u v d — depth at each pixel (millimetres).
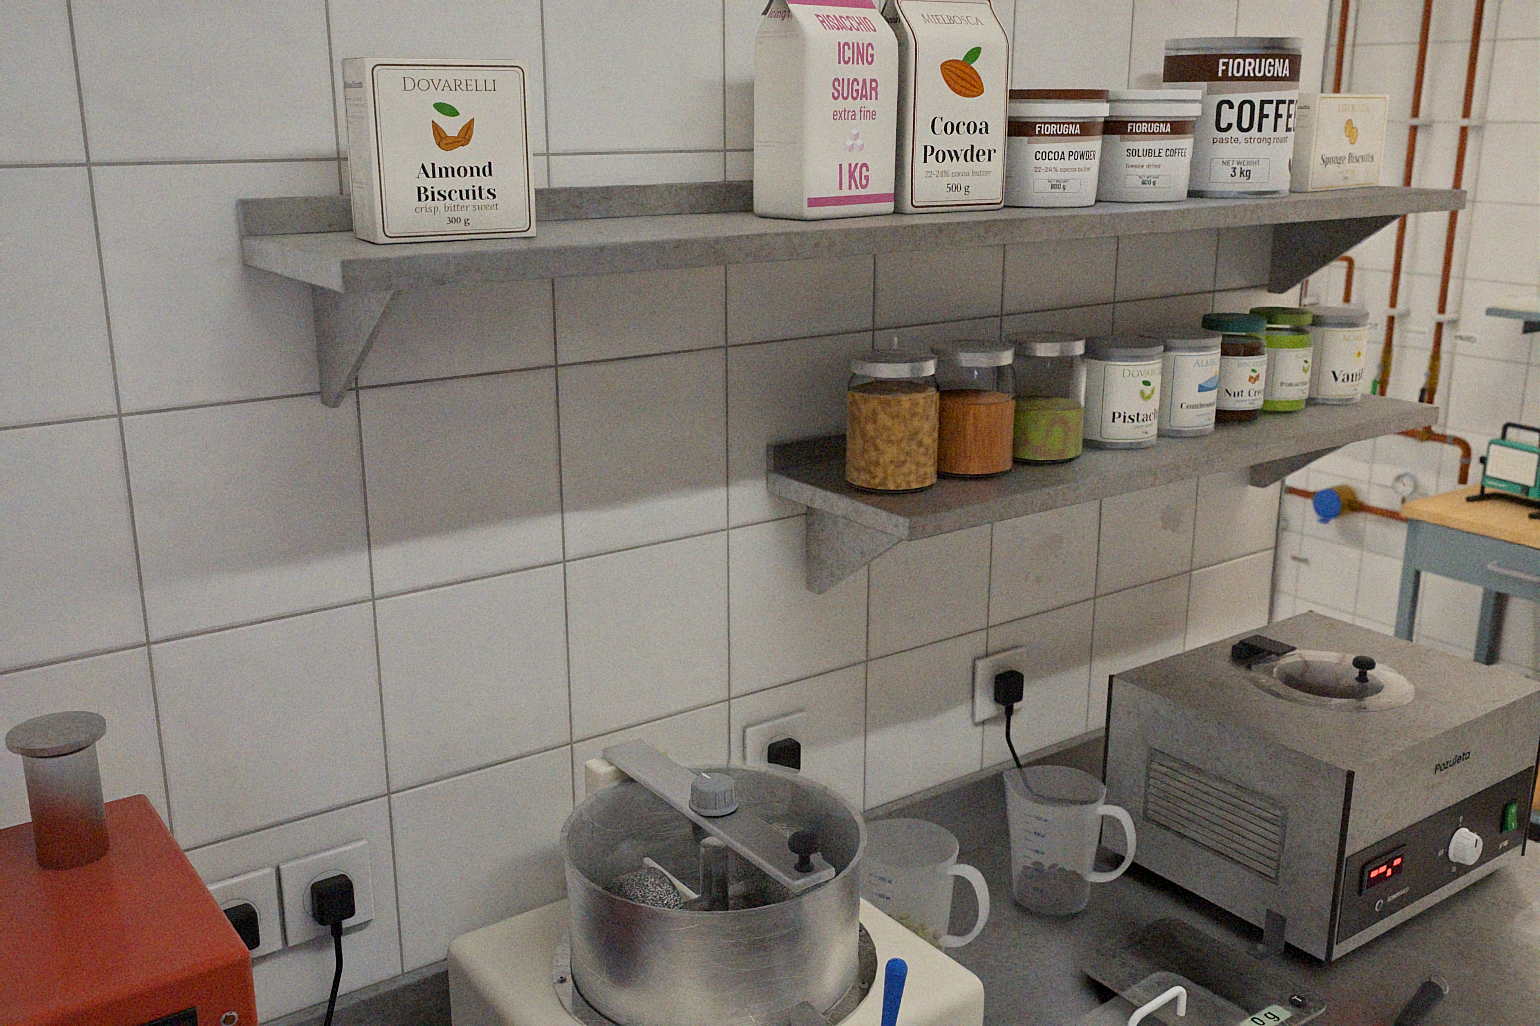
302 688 1335
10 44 1086
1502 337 3779
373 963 1443
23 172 1110
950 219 1376
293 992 1398
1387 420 1858
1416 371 3988
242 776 1320
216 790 1308
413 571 1374
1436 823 1706
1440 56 3794
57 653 1202
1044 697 1956
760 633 1640
